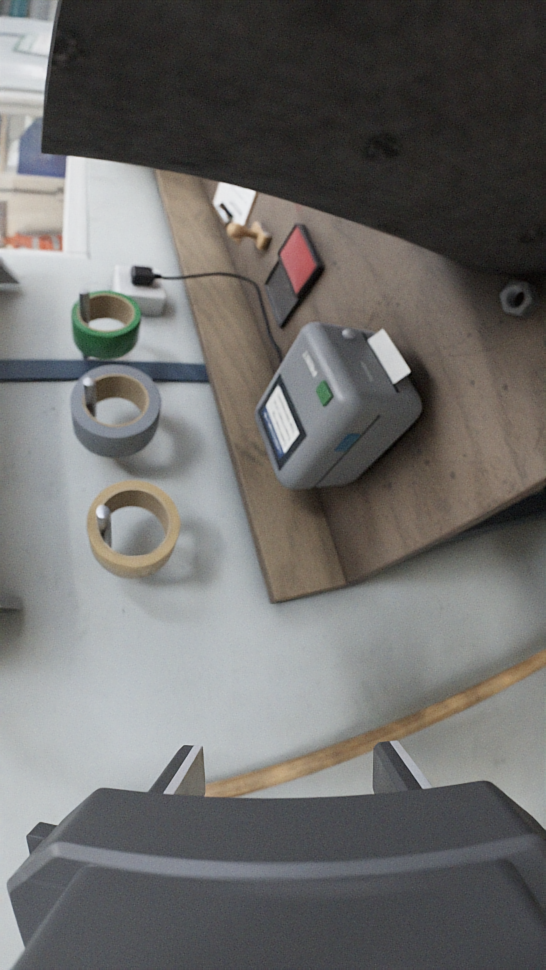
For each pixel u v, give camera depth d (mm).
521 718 659
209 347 711
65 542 504
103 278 736
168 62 124
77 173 910
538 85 139
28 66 1147
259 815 75
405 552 501
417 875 55
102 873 57
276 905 51
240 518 621
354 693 563
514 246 274
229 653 524
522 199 215
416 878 54
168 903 52
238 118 161
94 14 97
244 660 527
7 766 365
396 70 135
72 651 450
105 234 800
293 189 235
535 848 54
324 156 191
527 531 913
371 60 130
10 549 471
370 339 451
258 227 723
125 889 54
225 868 59
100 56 116
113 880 56
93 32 104
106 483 562
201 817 74
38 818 352
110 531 440
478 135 168
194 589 545
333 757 424
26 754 379
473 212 234
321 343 422
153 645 492
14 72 1082
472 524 442
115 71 125
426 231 275
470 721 614
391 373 429
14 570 463
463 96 146
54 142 173
